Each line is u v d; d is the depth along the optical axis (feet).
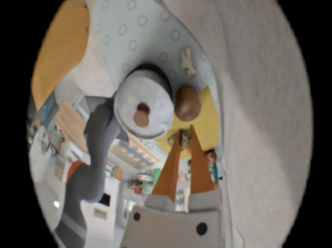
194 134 0.402
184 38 0.531
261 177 0.335
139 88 0.511
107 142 1.311
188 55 0.583
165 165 0.339
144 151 7.257
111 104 1.335
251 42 0.187
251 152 0.513
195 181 0.224
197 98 0.674
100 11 0.238
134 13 0.366
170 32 0.502
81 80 2.710
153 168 9.886
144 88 0.514
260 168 0.358
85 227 0.326
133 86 0.498
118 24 0.390
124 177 14.090
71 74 2.160
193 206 0.166
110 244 3.983
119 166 10.259
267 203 0.193
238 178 0.983
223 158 2.331
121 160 8.834
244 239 0.428
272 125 0.206
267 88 0.196
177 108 0.738
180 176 10.179
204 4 0.352
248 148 0.570
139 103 0.581
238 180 0.988
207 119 1.086
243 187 0.759
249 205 0.515
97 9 0.207
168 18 0.427
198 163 0.268
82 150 2.701
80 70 2.341
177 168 0.342
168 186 0.255
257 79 0.259
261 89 0.249
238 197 0.998
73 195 0.406
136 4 0.318
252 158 0.499
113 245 4.126
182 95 0.690
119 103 0.568
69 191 0.372
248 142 0.557
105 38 0.427
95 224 4.247
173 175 0.293
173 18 0.428
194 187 0.211
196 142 0.352
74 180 0.532
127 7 0.316
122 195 15.183
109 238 4.757
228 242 1.261
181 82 0.785
